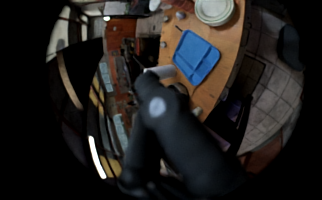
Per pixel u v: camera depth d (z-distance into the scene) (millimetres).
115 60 4652
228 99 942
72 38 960
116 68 5004
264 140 474
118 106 4858
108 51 4117
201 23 364
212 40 348
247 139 781
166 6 437
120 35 3831
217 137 453
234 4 186
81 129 768
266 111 592
